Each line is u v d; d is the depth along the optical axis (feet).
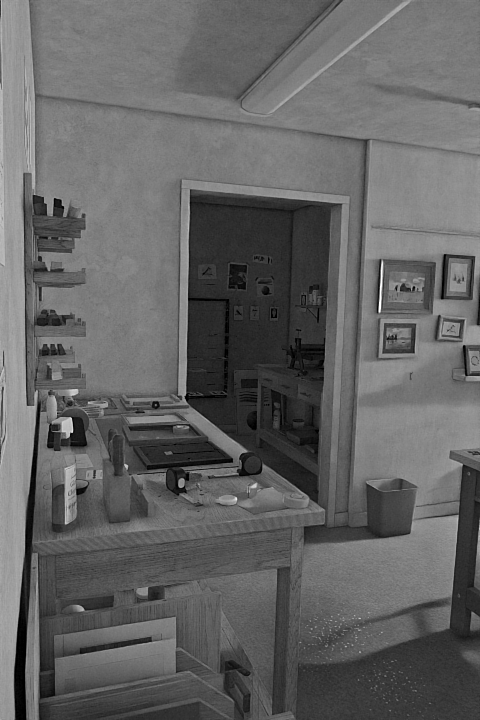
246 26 6.537
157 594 6.468
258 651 7.504
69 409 6.583
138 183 9.677
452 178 11.640
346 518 11.859
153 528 4.333
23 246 4.420
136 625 4.161
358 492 11.766
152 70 7.887
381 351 11.450
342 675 7.054
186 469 5.832
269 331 20.013
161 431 7.469
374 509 11.386
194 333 19.105
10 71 2.918
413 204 11.399
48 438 6.516
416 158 11.299
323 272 17.665
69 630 4.008
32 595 3.305
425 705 6.545
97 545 4.186
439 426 12.270
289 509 4.811
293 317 19.861
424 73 7.716
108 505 4.451
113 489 4.382
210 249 18.950
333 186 10.905
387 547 10.850
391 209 11.243
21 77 4.208
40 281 4.639
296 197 10.634
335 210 11.241
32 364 4.663
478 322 12.242
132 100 9.119
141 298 9.925
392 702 6.585
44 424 7.720
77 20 6.486
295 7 6.077
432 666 7.269
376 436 11.752
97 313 9.704
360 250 11.264
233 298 19.423
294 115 9.650
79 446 6.641
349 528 11.729
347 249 11.164
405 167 11.238
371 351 11.471
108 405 9.159
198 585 7.940
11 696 2.455
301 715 6.342
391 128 10.199
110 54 7.392
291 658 5.033
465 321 12.070
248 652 7.476
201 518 4.559
